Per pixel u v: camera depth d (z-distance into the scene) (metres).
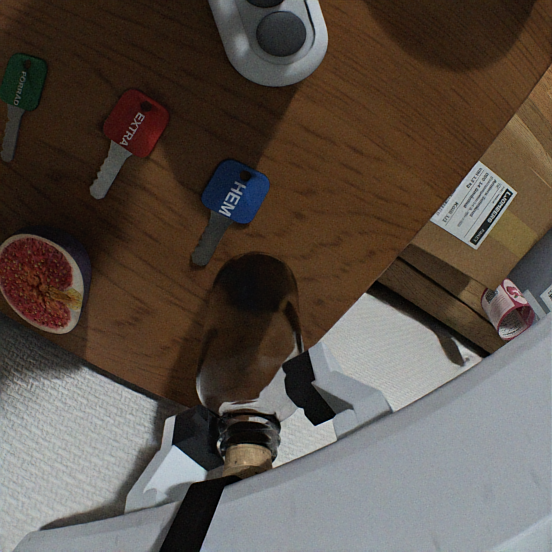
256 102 0.145
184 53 0.133
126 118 0.144
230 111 0.147
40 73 0.129
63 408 0.201
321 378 0.107
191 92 0.142
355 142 0.155
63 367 0.222
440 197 0.168
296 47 0.105
